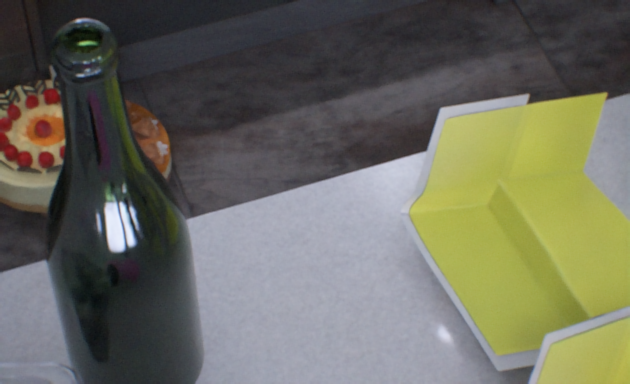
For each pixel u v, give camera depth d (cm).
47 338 108.8
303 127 250.6
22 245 238.1
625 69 256.8
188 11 246.4
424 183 109.9
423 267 111.8
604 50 259.3
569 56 258.6
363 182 116.3
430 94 254.3
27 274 111.9
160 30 247.5
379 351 107.8
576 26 262.5
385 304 110.0
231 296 110.6
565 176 115.5
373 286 110.9
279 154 247.5
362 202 115.2
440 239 111.1
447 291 108.1
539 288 110.4
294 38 261.8
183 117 252.2
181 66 258.5
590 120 113.8
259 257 112.5
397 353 107.7
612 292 108.4
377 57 259.1
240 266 112.1
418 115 251.7
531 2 265.8
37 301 110.6
